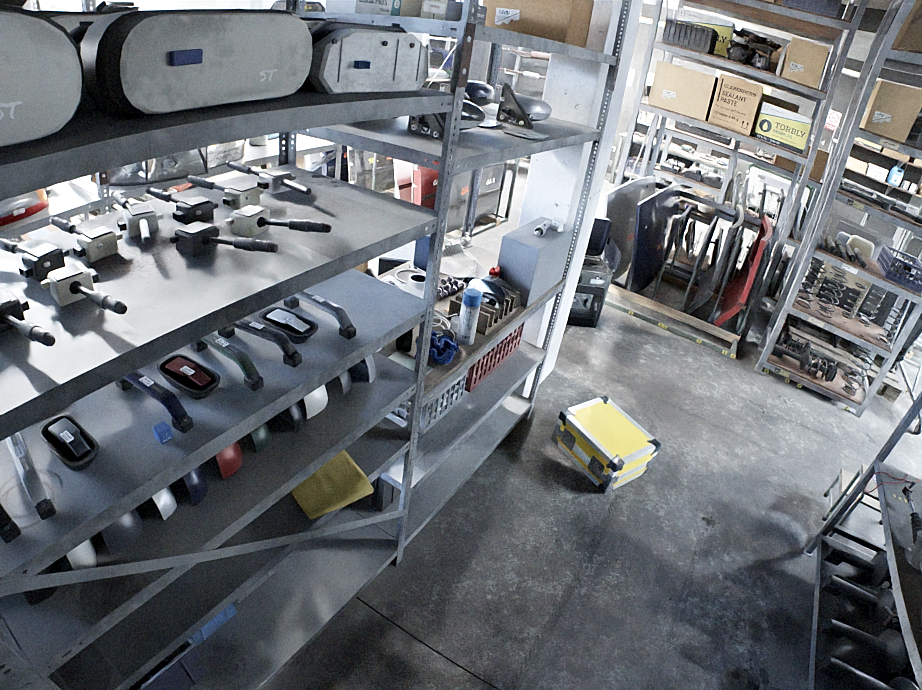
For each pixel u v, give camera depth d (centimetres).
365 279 152.2
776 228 451.0
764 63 333.5
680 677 172.2
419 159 129.4
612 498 254.2
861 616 178.8
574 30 177.4
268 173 129.8
